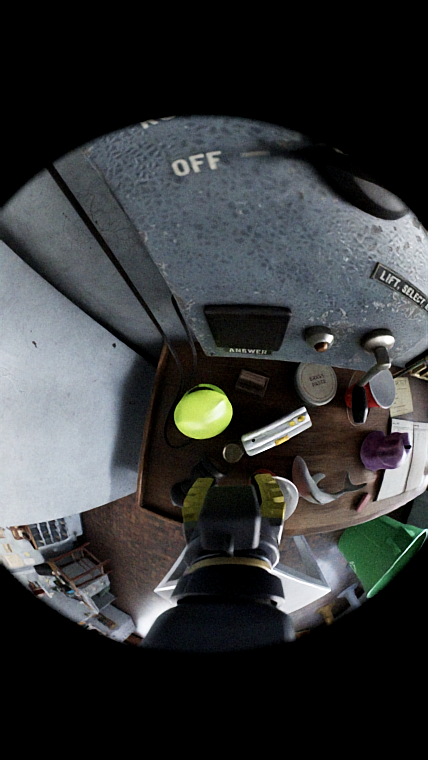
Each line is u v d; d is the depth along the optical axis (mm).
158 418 345
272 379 306
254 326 101
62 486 189
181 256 62
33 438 150
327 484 212
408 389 175
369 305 51
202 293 88
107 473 329
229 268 66
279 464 256
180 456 308
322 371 245
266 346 123
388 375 144
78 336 243
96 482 287
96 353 298
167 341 230
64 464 209
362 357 102
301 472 214
